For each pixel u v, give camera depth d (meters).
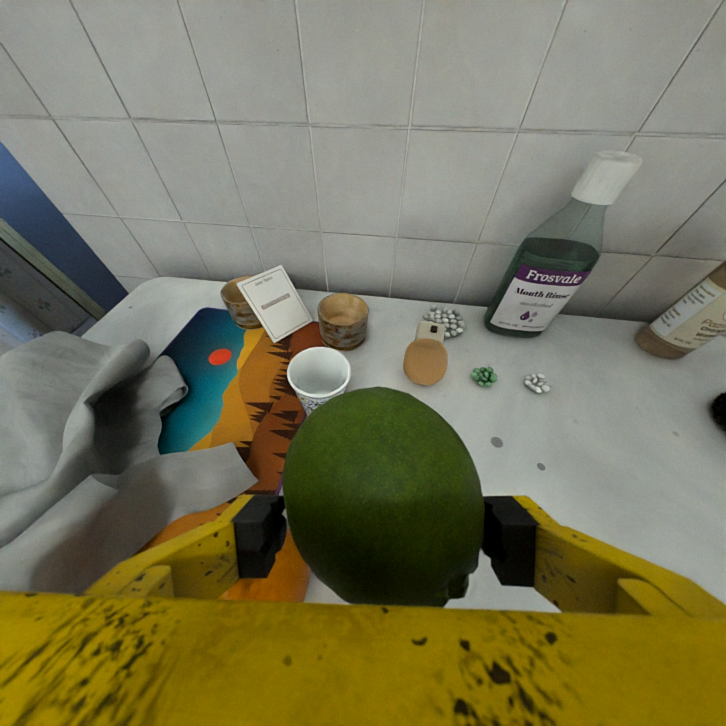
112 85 0.282
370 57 0.237
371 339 0.361
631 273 0.348
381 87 0.251
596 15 0.202
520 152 0.271
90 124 0.314
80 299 1.177
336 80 0.252
